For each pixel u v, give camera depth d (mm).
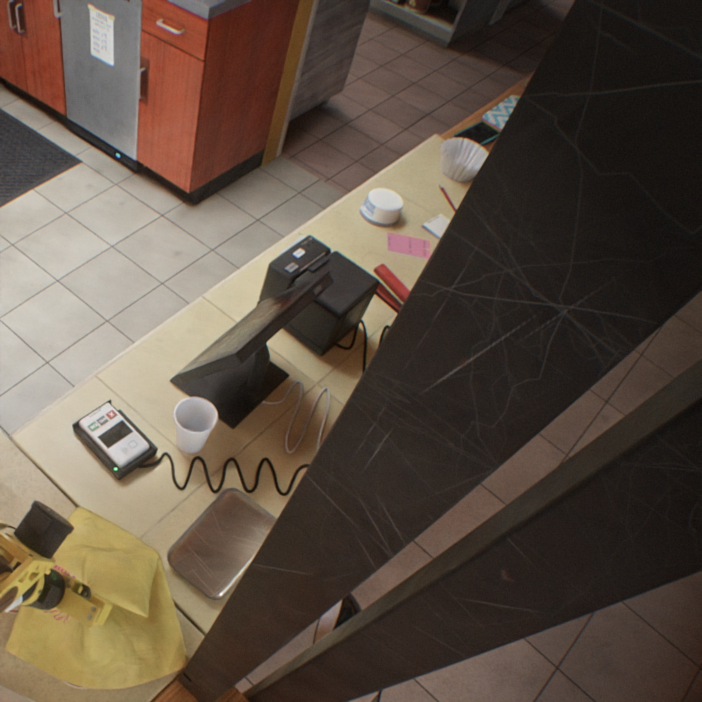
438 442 212
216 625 568
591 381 152
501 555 302
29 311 2488
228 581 1022
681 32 96
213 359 983
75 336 2428
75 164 2914
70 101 2836
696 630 1897
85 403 1179
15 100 3188
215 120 2418
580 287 140
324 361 1227
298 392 1192
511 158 133
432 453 217
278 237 2691
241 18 2082
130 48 2332
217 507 1081
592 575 262
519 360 166
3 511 1014
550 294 147
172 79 2287
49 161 2926
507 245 147
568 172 125
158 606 925
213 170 2670
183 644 905
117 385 1198
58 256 2630
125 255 2632
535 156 129
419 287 177
